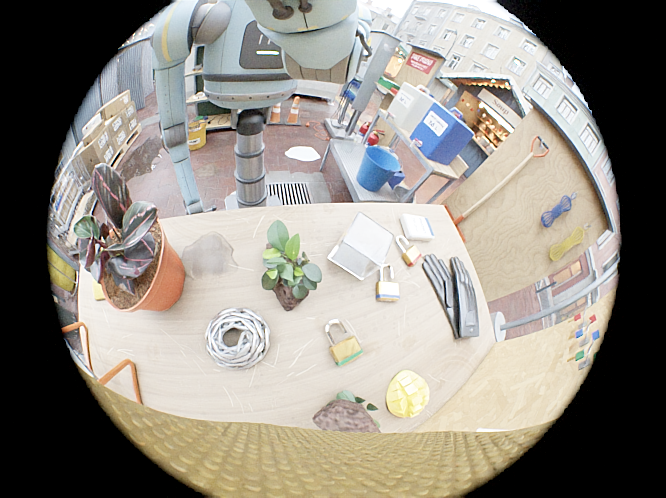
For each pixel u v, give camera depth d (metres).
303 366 0.230
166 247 0.157
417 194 2.195
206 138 1.532
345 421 0.139
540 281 3.582
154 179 1.079
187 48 0.108
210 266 0.254
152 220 0.100
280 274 0.219
